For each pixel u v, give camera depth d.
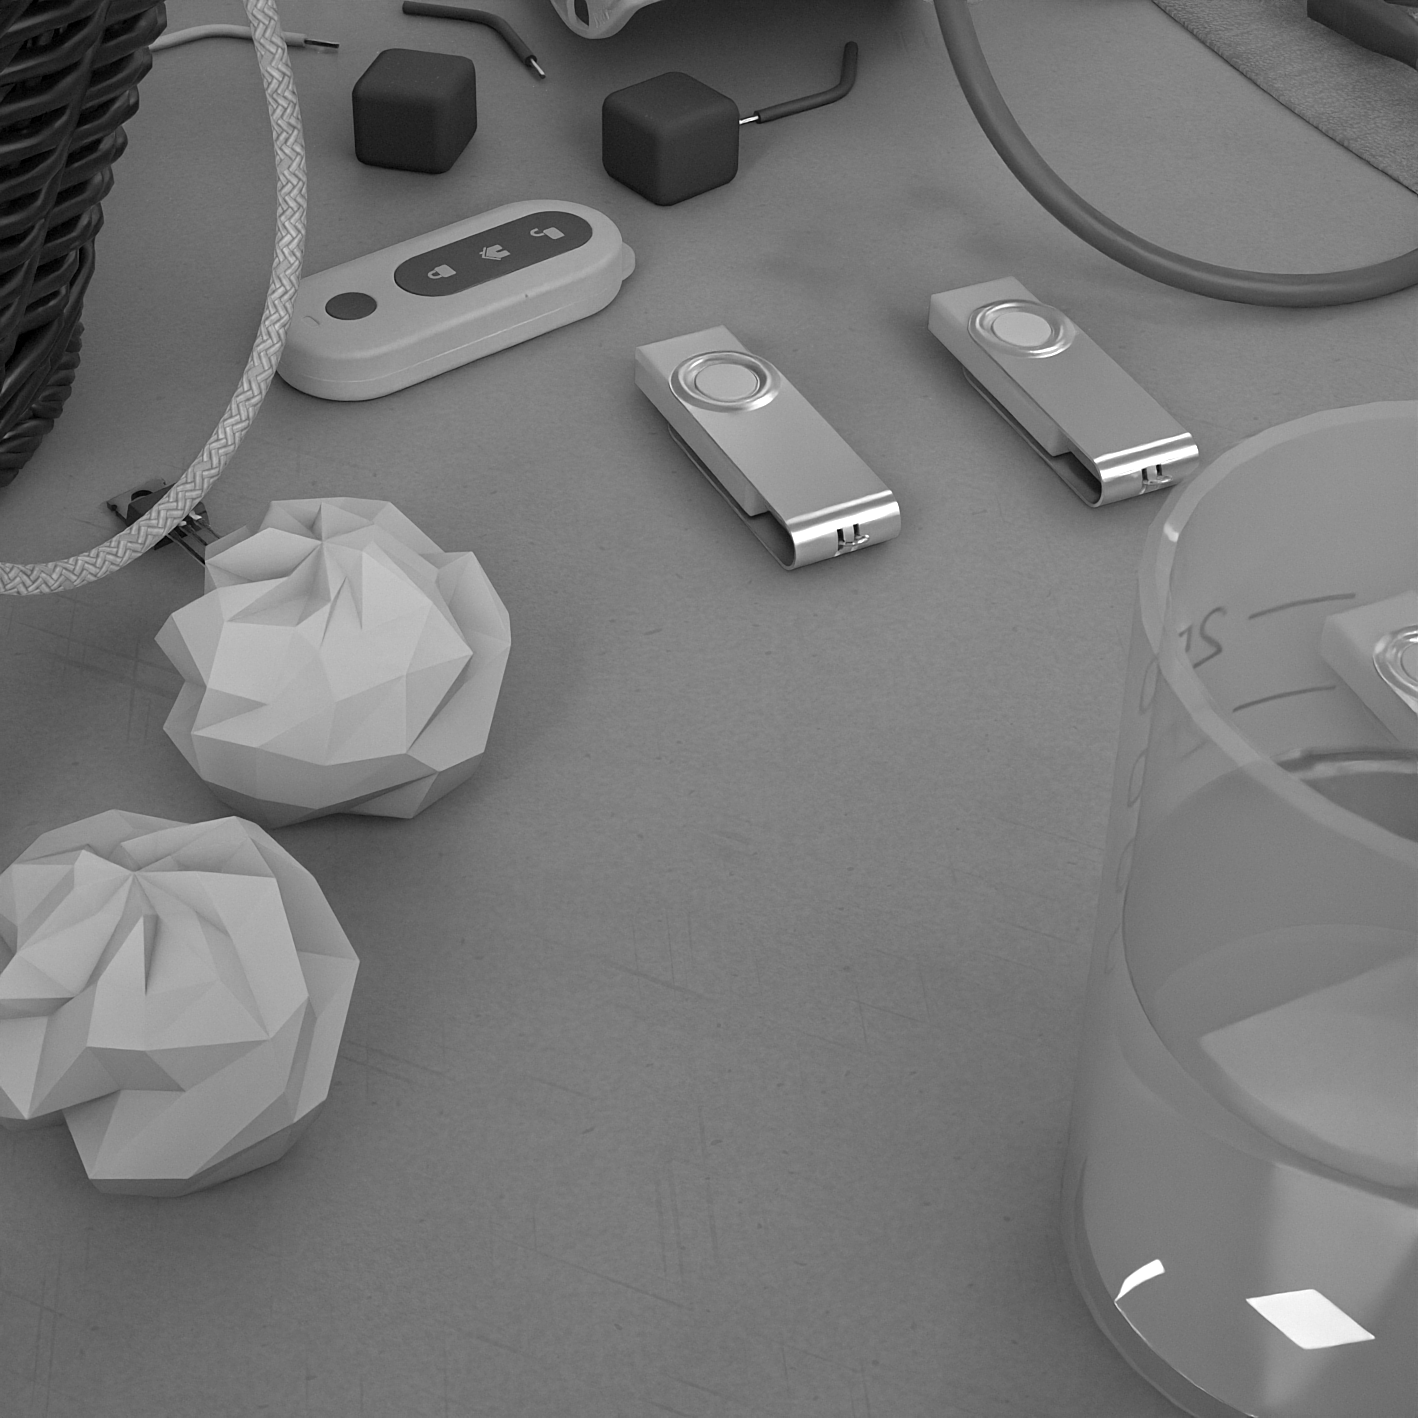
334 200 0.482
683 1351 0.292
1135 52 0.537
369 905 0.344
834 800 0.362
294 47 0.530
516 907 0.345
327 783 0.337
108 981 0.288
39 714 0.371
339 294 0.436
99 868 0.294
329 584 0.338
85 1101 0.296
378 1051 0.325
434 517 0.408
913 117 0.512
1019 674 0.383
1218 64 0.535
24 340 0.402
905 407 0.434
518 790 0.362
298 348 0.426
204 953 0.290
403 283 0.439
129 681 0.377
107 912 0.292
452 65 0.486
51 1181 0.308
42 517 0.407
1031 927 0.344
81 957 0.292
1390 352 0.452
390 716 0.335
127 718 0.371
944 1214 0.308
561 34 0.536
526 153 0.497
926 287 0.463
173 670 0.379
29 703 0.373
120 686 0.376
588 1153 0.314
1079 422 0.415
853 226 0.479
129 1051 0.285
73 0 0.334
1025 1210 0.309
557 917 0.344
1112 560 0.404
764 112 0.506
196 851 0.301
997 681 0.382
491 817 0.358
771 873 0.351
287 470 0.417
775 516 0.405
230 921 0.294
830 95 0.513
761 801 0.361
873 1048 0.328
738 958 0.339
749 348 0.447
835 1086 0.323
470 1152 0.313
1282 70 0.531
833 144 0.502
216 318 0.451
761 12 0.546
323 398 0.433
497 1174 0.311
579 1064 0.325
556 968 0.337
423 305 0.434
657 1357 0.292
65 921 0.292
